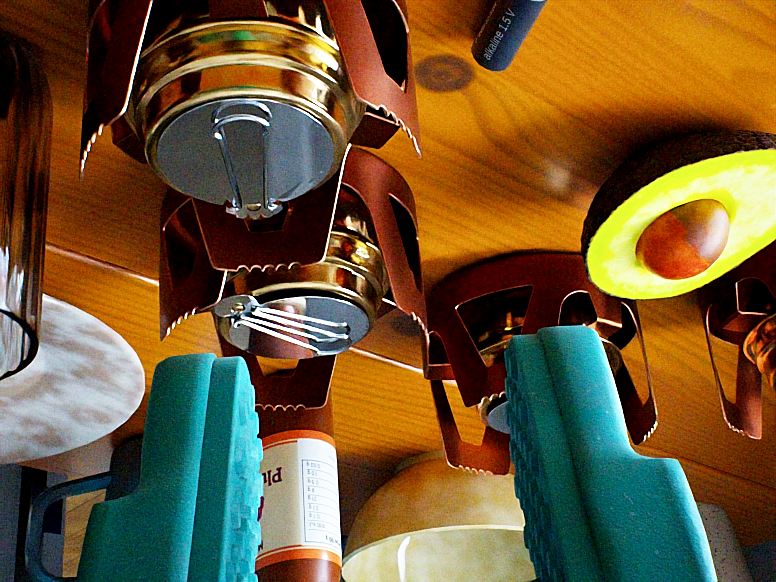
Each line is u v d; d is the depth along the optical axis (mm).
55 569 2167
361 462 755
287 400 518
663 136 484
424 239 537
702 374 679
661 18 425
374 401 678
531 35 427
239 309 460
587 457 131
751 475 823
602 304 543
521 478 146
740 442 770
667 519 123
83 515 2965
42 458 715
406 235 517
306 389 520
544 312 533
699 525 122
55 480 2238
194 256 525
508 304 557
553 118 469
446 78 444
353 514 835
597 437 134
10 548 2116
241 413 144
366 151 473
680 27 429
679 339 639
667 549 119
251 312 458
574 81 451
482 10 415
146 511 127
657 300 601
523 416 141
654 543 120
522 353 147
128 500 129
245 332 475
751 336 559
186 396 143
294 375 523
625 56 441
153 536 124
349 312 469
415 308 458
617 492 126
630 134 481
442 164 490
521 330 530
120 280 548
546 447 133
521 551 787
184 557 122
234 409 142
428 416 701
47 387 615
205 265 444
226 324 474
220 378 147
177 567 121
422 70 439
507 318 555
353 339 490
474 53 419
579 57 439
